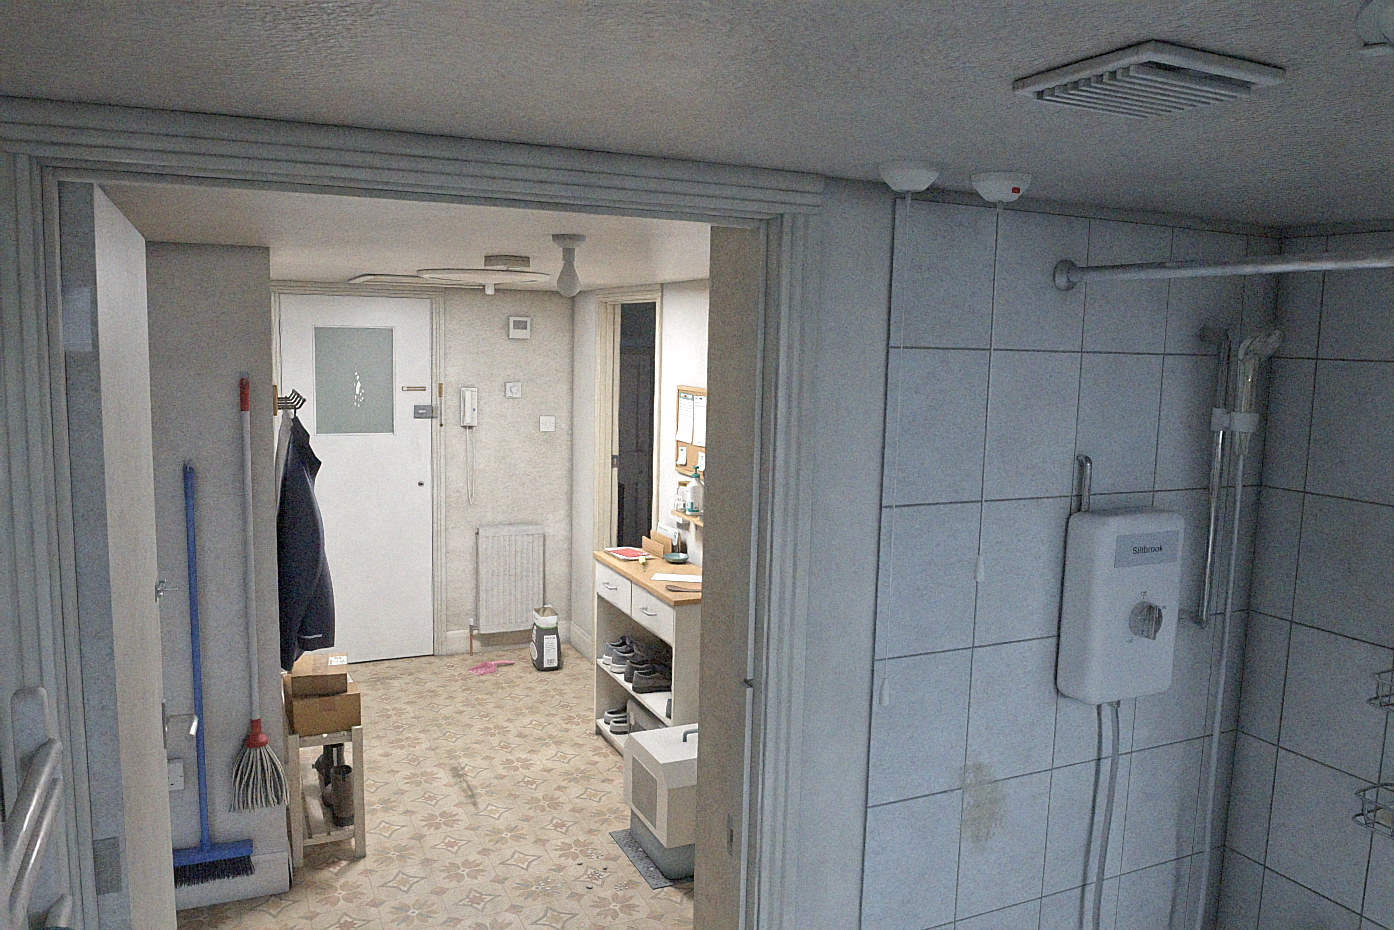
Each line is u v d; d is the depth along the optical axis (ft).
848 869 5.561
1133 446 6.053
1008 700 5.876
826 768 5.415
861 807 5.546
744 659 5.264
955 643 5.656
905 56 2.840
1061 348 5.723
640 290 16.147
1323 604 6.205
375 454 18.135
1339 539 6.102
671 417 15.280
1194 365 6.190
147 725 5.689
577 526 19.501
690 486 14.044
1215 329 6.084
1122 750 6.334
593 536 18.509
